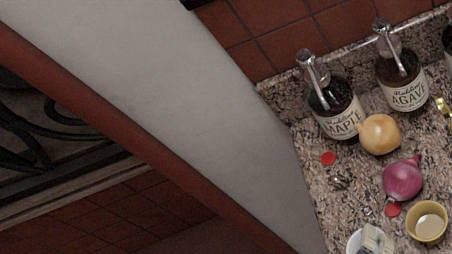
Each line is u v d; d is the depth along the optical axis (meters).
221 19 0.970
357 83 1.202
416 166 1.081
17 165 1.571
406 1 1.090
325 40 1.091
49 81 0.935
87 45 0.937
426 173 1.126
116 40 0.947
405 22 1.129
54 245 1.975
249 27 1.003
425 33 1.159
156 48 0.984
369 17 1.087
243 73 1.097
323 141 1.198
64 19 0.891
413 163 1.081
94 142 1.656
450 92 1.205
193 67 1.043
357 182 1.141
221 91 1.114
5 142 1.699
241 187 1.386
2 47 0.866
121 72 0.999
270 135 1.272
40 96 1.760
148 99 1.066
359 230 1.043
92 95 0.997
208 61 1.045
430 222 1.071
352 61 1.143
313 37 1.074
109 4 0.895
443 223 1.066
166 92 1.067
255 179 1.381
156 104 1.082
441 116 1.182
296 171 1.419
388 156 1.157
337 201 1.128
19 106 1.753
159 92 1.062
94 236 2.015
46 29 0.894
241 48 1.033
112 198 1.893
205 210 2.135
